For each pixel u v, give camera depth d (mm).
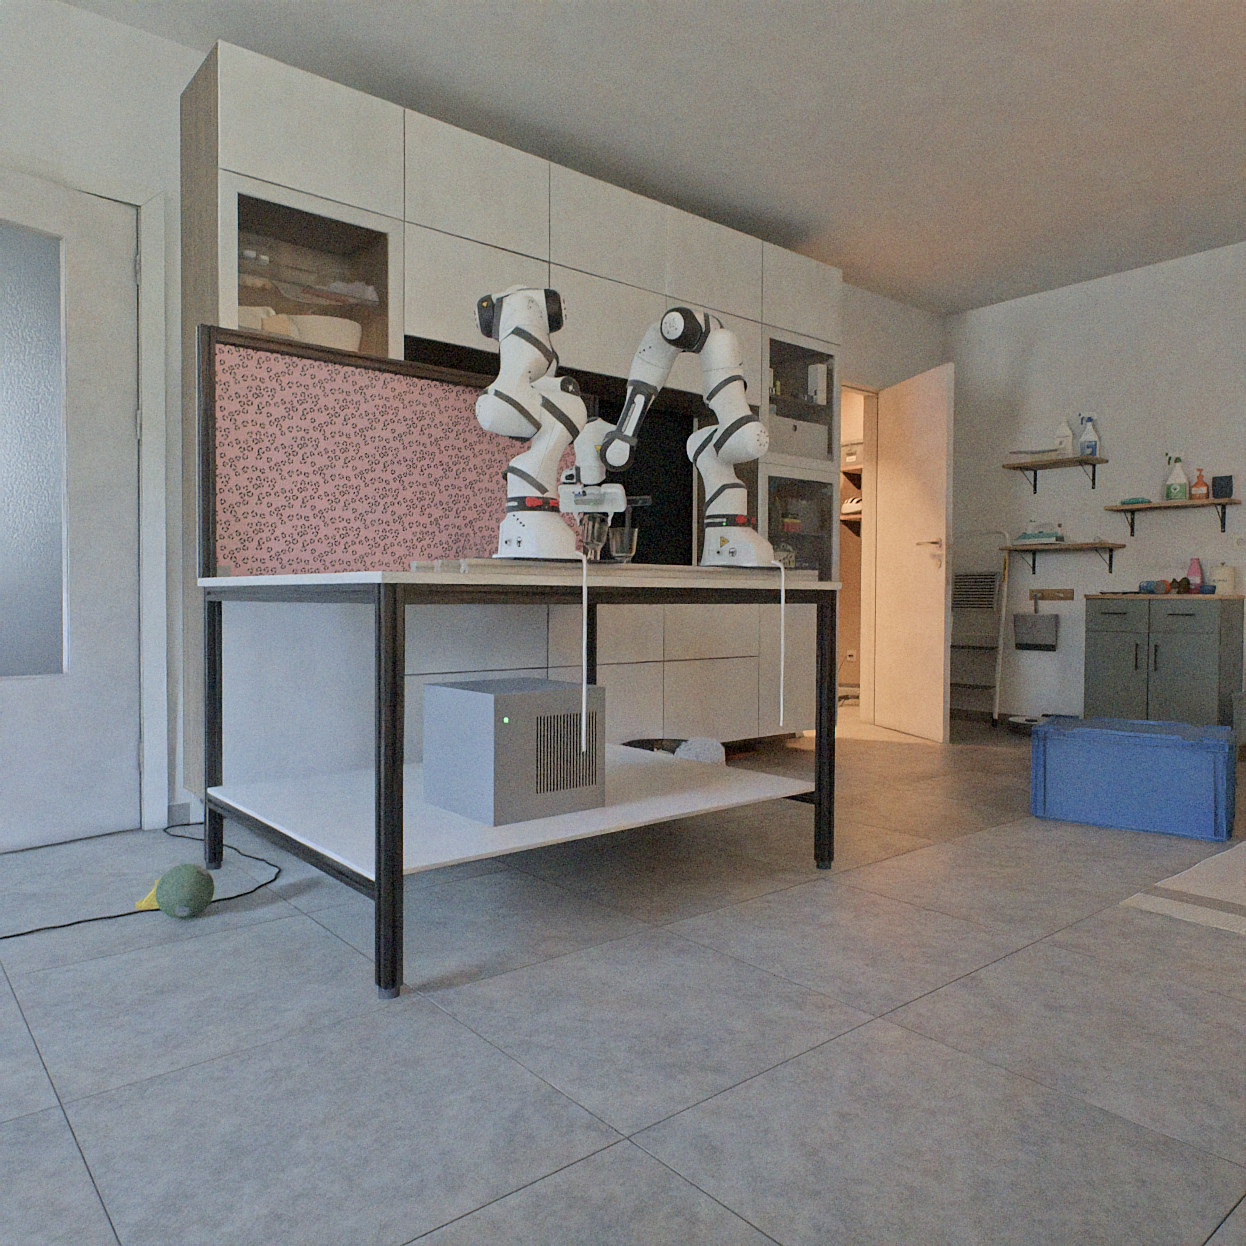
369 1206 1178
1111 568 5236
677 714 4018
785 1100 1431
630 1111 1399
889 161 3884
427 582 1803
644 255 3846
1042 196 4213
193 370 2998
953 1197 1202
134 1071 1508
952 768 4246
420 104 3454
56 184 2826
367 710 3109
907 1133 1345
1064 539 5441
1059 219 4467
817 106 3453
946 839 2991
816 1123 1369
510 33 3016
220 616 2611
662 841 2947
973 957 2007
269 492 2742
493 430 2069
